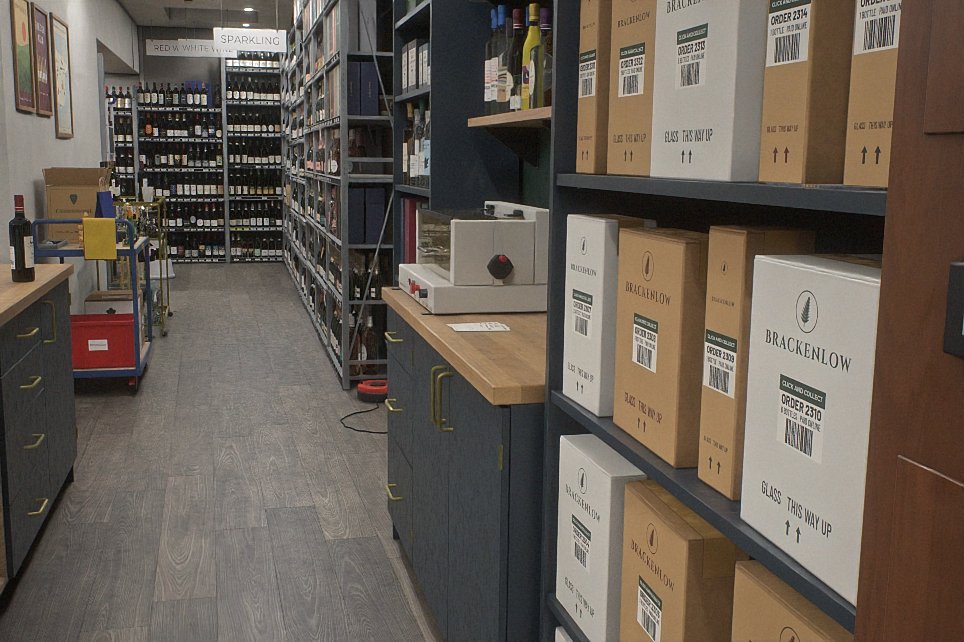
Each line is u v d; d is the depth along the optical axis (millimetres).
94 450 4758
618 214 1979
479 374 2146
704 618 1480
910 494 827
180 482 4311
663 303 1525
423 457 2939
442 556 2695
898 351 844
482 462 2222
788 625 1222
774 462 1201
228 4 10890
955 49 763
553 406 2009
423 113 3995
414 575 3383
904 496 834
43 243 5775
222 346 7383
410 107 4287
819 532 1104
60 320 3969
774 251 1317
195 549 3582
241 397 5837
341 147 5829
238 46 8974
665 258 1514
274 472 4463
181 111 13021
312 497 4143
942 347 791
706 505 1345
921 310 814
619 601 1780
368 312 6341
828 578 1088
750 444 1261
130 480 4328
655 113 1515
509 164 3634
